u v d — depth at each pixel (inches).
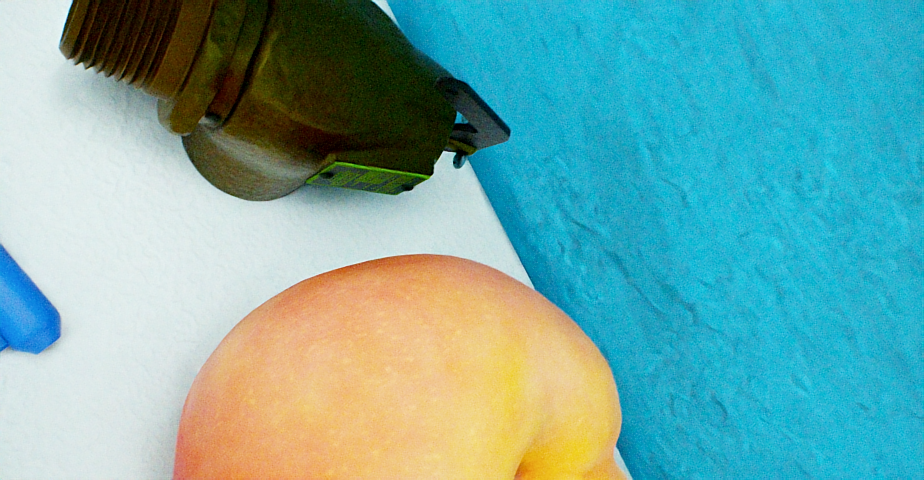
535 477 6.26
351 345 5.60
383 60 7.16
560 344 6.05
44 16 7.82
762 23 7.18
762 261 8.05
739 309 8.44
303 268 8.51
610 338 9.81
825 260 7.61
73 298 7.42
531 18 8.83
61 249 7.46
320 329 5.76
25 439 7.02
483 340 5.65
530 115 9.35
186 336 7.82
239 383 5.79
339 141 7.07
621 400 10.07
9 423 6.99
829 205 7.39
